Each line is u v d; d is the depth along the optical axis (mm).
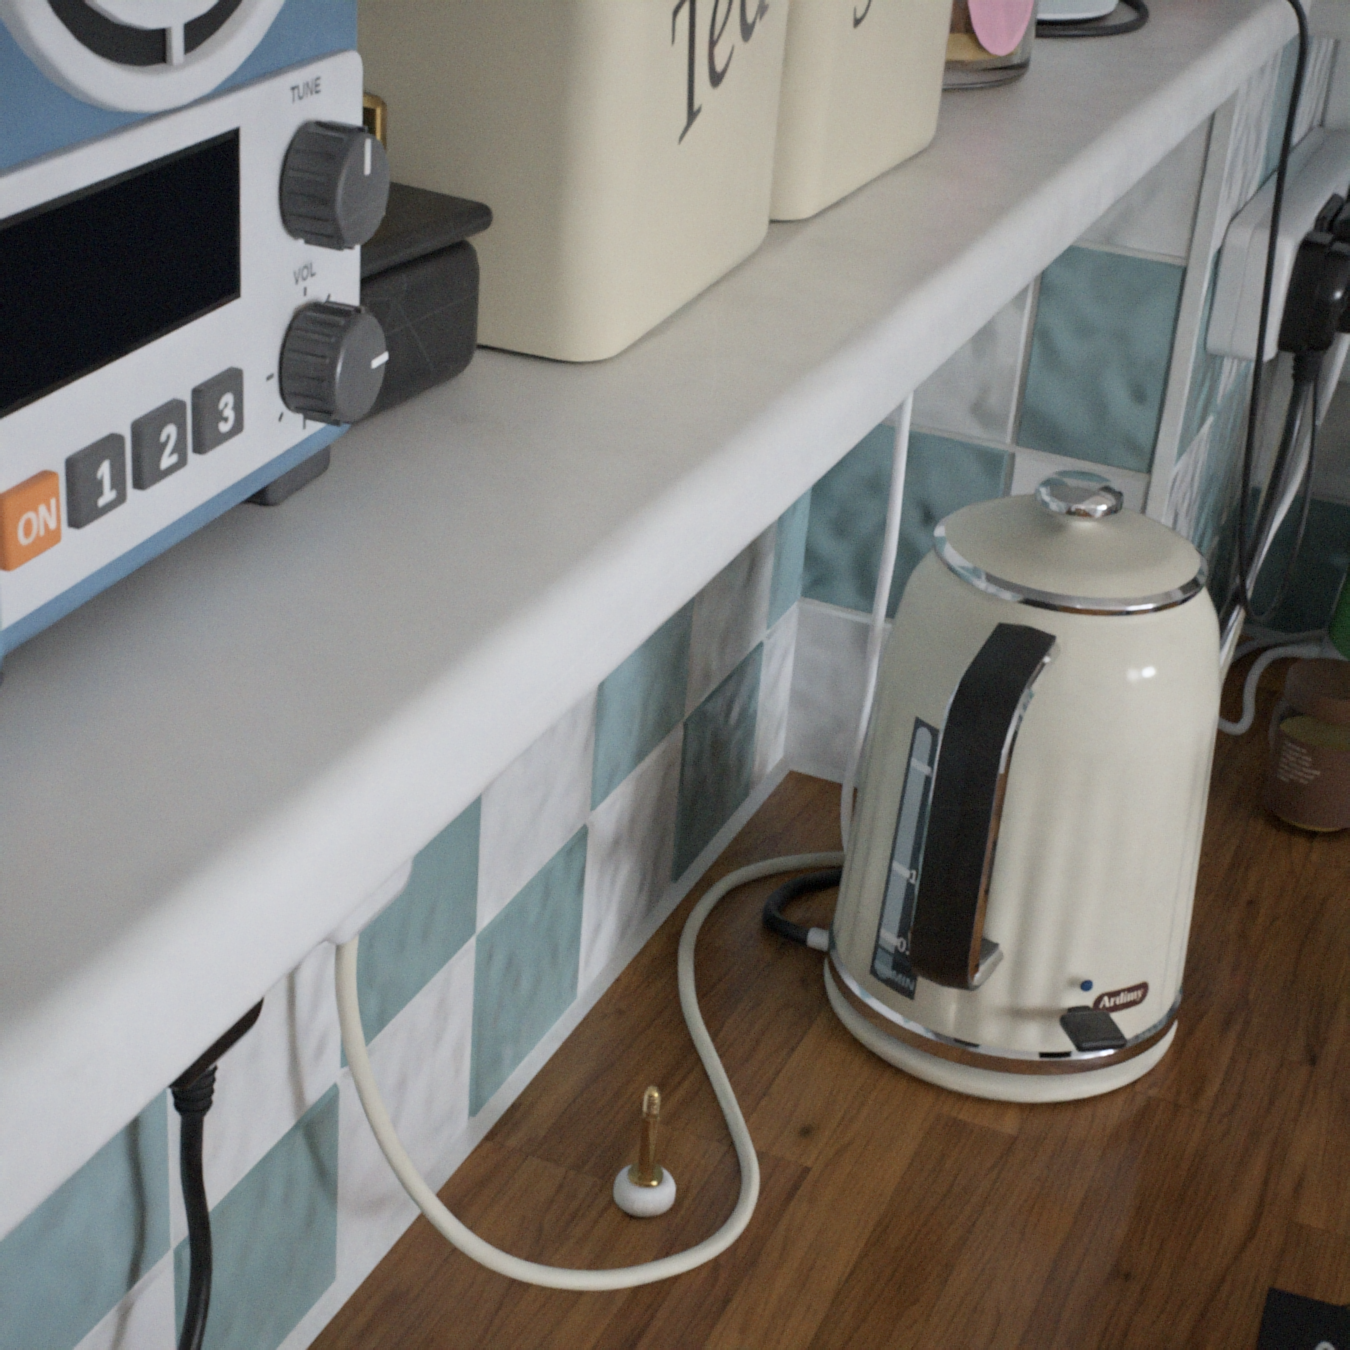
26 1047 277
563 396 481
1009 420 1127
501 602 392
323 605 386
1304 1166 974
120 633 372
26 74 316
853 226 609
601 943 1048
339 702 357
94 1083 286
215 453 381
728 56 520
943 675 940
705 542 447
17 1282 659
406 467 441
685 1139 960
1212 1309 892
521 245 487
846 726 1227
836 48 589
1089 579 920
